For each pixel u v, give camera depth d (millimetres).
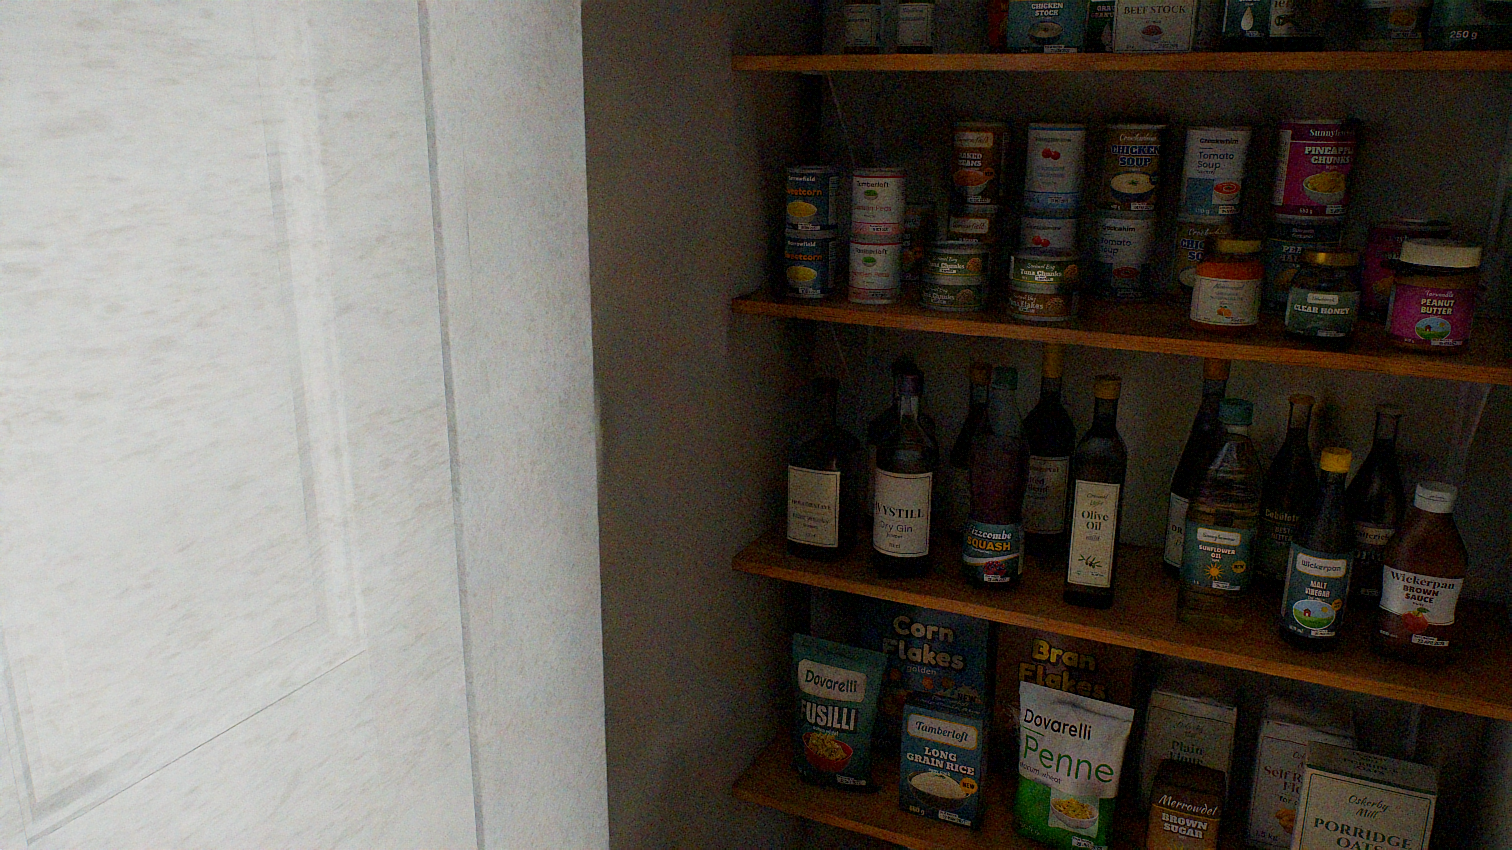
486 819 1022
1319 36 1343
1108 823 1559
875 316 1453
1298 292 1283
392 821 864
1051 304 1392
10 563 589
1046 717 1564
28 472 585
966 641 1731
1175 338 1308
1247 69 1209
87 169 591
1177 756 1626
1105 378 1421
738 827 1791
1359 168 1450
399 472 823
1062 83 1575
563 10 995
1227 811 1682
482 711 997
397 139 781
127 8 599
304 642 775
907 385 1520
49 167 573
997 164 1544
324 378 757
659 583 1461
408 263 805
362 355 777
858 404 1794
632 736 1448
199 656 691
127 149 609
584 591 1143
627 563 1383
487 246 944
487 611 985
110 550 630
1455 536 1300
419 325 823
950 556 1643
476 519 956
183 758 688
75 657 619
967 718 1597
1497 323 1393
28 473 586
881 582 1557
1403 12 1299
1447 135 1402
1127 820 1661
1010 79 1602
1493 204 1395
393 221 787
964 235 1572
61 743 623
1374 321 1393
